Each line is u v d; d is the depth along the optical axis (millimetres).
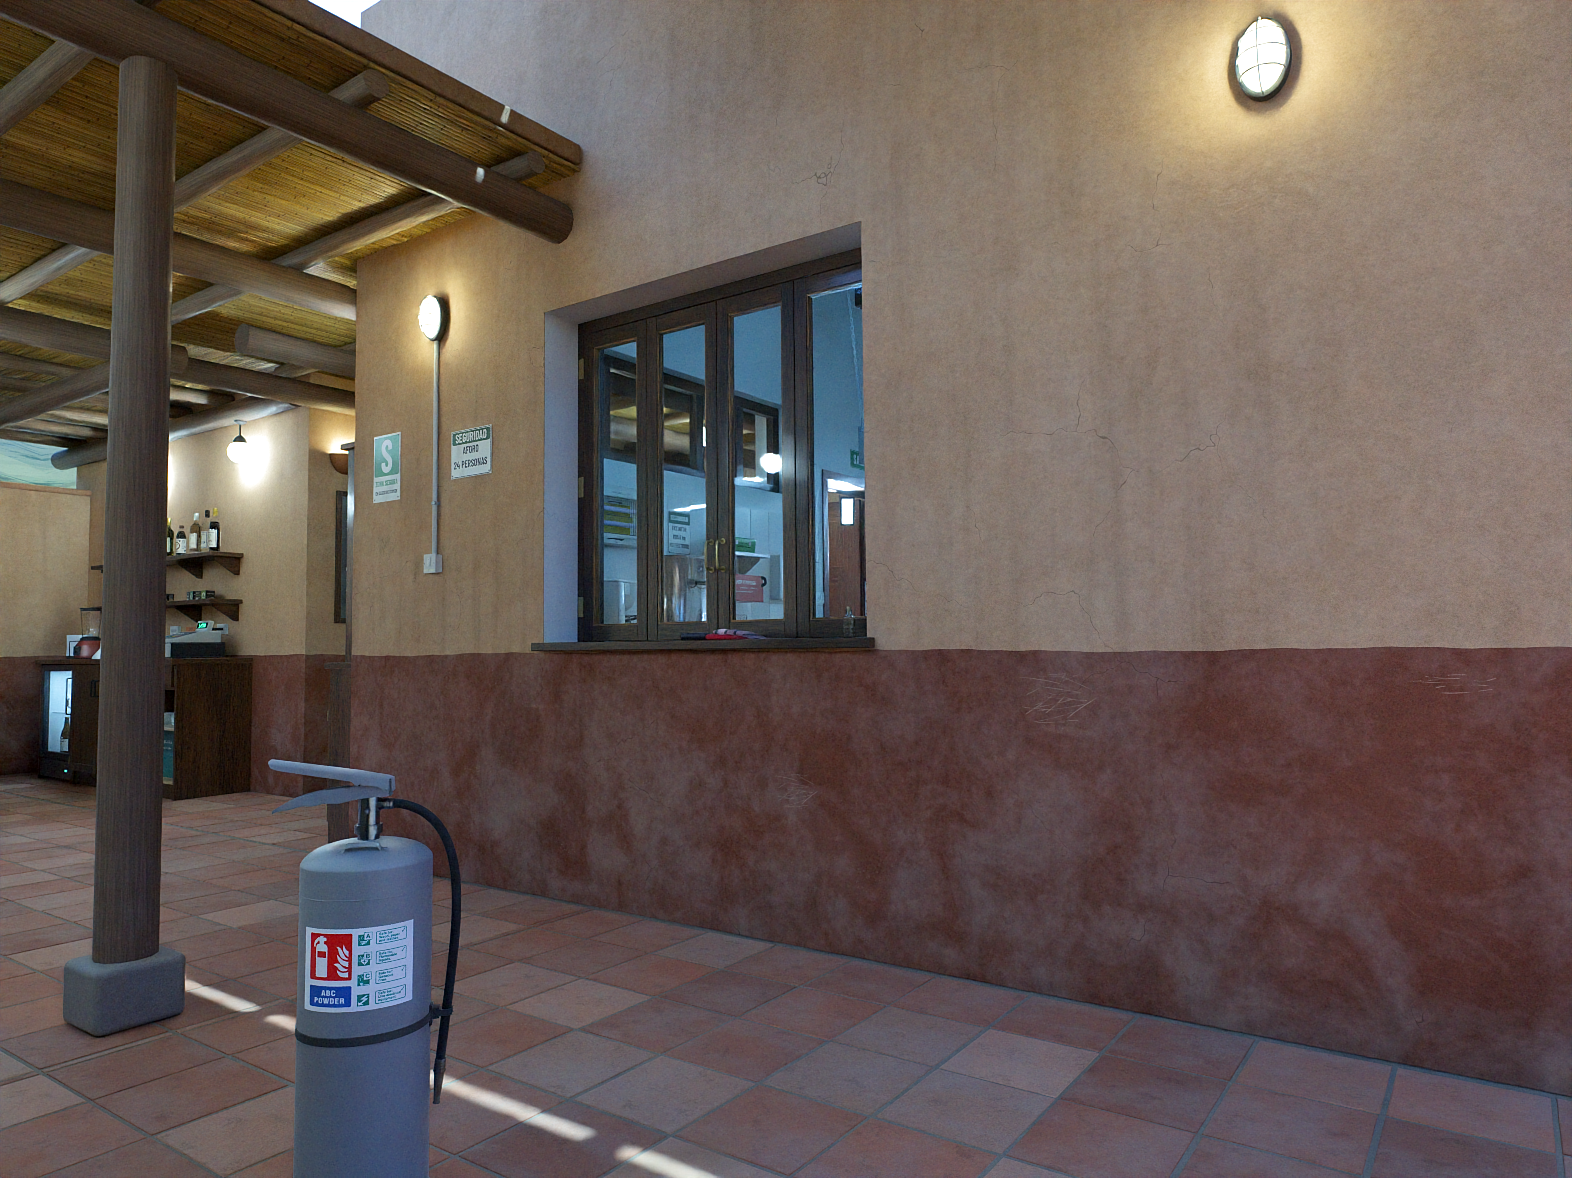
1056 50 2796
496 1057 2327
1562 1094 2078
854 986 2787
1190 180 2576
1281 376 2436
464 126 3529
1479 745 2182
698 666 3442
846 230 3213
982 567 2861
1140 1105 2051
